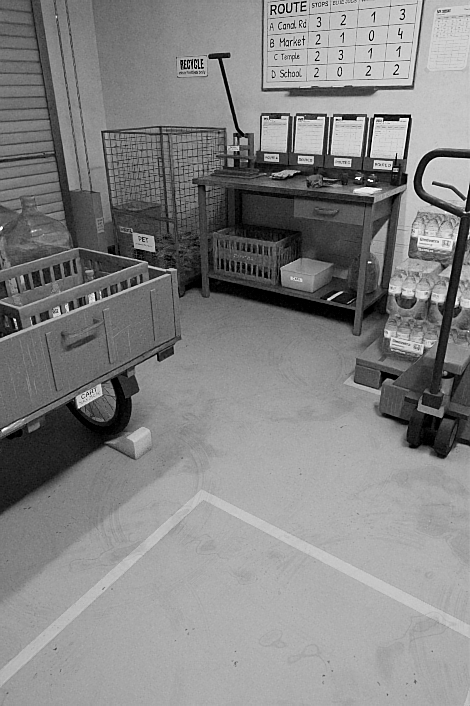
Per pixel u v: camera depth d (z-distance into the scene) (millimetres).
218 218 4102
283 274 3486
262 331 3332
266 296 3897
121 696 1331
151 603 1572
